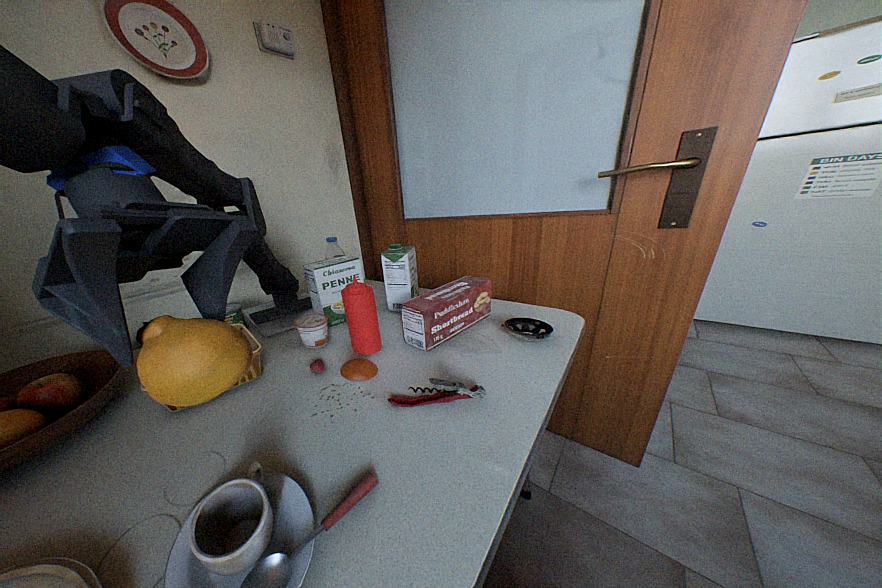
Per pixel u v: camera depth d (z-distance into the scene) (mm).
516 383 377
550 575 606
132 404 435
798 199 1105
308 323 527
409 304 475
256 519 242
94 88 194
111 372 484
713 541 627
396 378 418
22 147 145
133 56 554
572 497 746
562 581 595
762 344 1237
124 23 548
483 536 218
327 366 471
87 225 123
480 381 389
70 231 117
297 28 806
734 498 700
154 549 237
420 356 466
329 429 340
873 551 582
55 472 327
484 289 539
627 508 707
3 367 518
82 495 294
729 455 801
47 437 327
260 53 746
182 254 236
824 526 629
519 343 468
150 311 666
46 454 356
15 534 263
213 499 233
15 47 469
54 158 159
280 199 857
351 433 330
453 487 256
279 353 533
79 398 438
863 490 684
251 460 311
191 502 273
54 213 531
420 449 298
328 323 610
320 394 404
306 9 816
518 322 513
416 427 327
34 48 483
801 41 984
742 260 1259
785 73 1024
